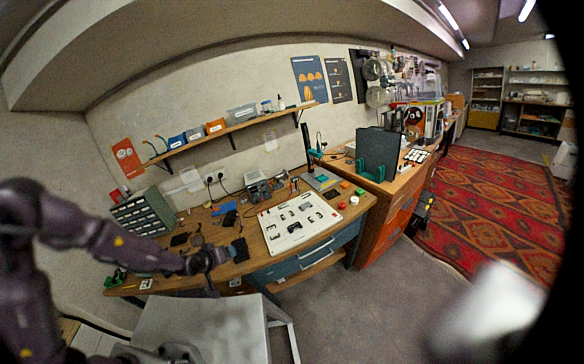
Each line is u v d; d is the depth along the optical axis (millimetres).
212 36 584
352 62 920
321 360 357
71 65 219
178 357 140
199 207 953
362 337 391
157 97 684
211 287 260
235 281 796
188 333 223
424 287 431
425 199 793
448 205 774
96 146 617
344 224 494
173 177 872
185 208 969
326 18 595
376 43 923
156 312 277
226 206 839
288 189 851
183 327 240
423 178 576
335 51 869
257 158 997
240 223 651
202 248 317
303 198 696
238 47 715
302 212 608
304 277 815
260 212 673
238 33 634
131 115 661
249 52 744
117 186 742
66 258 234
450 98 1363
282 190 861
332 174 819
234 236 605
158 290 367
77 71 264
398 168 530
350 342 395
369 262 724
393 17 494
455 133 1352
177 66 658
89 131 566
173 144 621
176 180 885
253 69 789
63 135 368
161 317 263
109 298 328
